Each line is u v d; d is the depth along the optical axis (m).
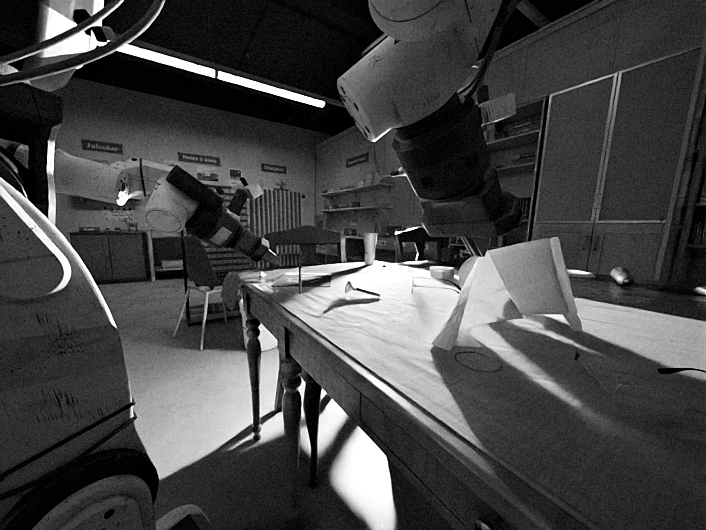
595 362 0.403
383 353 0.421
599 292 0.905
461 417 0.282
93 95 4.171
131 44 2.901
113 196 0.468
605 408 0.300
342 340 0.466
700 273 1.811
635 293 0.899
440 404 0.302
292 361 0.759
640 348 0.454
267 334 2.067
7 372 0.245
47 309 0.249
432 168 0.279
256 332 1.132
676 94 1.642
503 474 0.218
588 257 2.040
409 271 1.199
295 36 3.710
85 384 0.297
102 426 0.313
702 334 0.520
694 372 0.379
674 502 0.197
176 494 0.968
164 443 1.191
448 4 0.161
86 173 0.447
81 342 0.276
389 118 0.251
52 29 0.229
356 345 0.447
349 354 0.416
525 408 0.297
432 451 0.261
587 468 0.224
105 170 0.459
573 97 2.048
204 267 2.110
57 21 0.229
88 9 0.252
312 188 6.323
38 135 0.261
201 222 0.529
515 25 3.125
